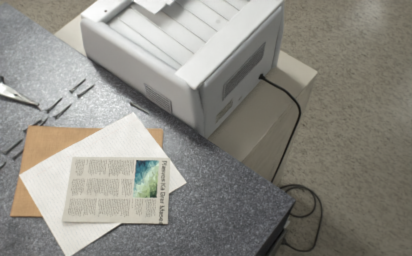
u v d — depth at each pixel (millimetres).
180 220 978
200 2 1166
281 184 1979
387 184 1987
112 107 1118
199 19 1143
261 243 955
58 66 1178
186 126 1094
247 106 1278
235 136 1229
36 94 1134
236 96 1204
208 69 1012
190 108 1040
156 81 1050
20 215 973
